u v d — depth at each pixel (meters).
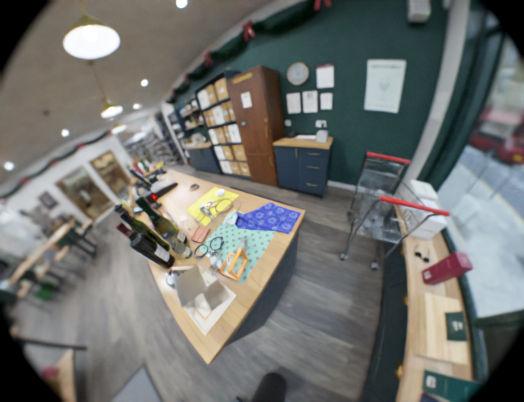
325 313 0.768
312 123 1.666
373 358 0.387
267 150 1.903
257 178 2.471
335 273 1.024
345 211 1.615
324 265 1.117
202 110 2.207
